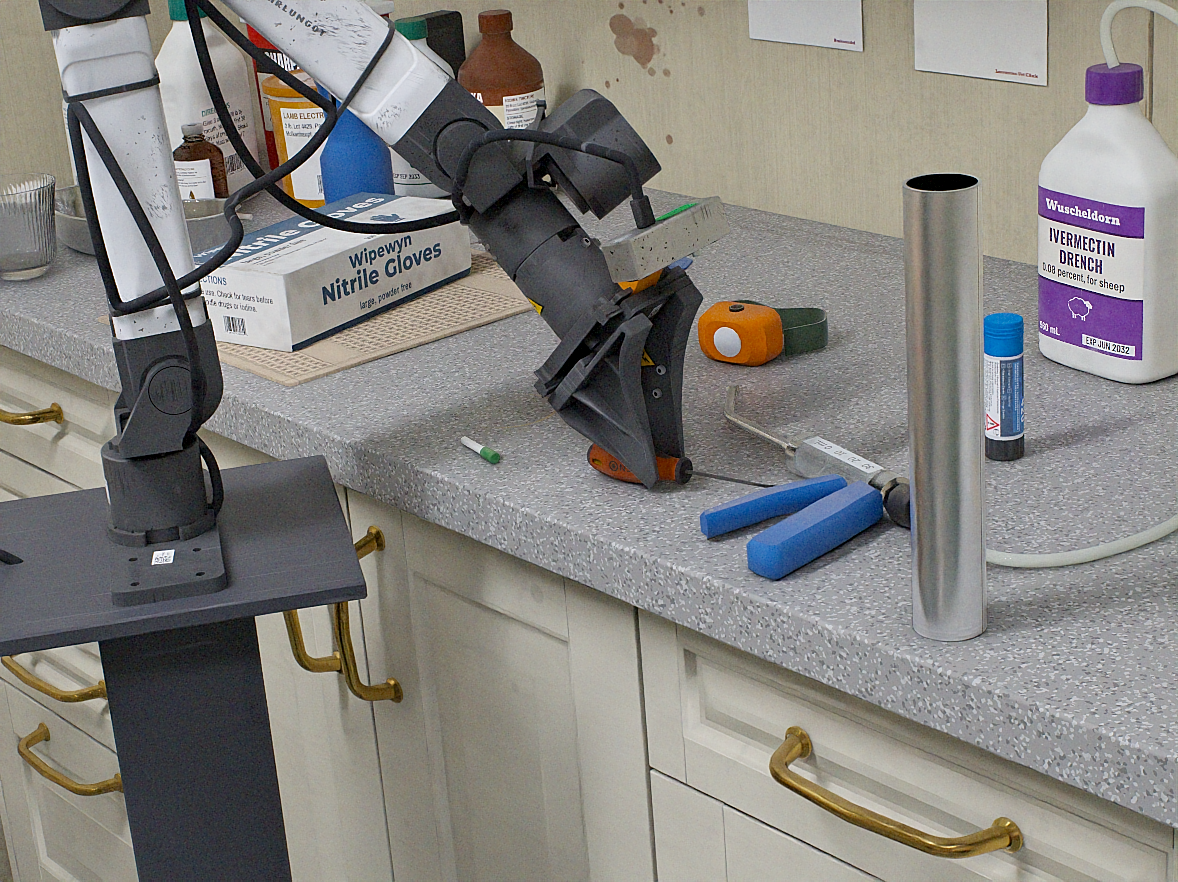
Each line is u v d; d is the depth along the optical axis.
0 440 2.128
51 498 1.504
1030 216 1.812
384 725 1.703
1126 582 1.225
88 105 1.291
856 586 1.247
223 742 1.420
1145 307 1.500
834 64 1.933
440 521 1.479
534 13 2.233
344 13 1.311
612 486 1.421
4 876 2.481
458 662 1.593
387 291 1.814
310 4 1.304
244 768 1.429
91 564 1.388
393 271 1.817
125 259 1.327
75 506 1.486
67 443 2.013
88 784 2.133
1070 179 1.517
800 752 1.303
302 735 1.819
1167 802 1.050
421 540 1.582
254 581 1.343
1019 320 1.382
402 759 1.696
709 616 1.282
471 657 1.577
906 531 1.316
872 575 1.260
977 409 1.131
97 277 2.006
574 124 1.374
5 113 2.275
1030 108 1.779
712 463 1.446
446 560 1.563
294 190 2.175
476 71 2.090
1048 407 1.497
